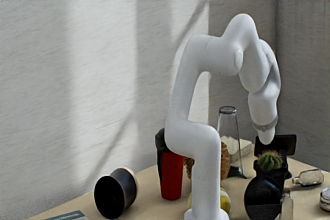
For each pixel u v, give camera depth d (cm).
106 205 298.4
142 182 318.0
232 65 263.6
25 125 299.1
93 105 314.9
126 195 293.9
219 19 345.0
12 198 300.4
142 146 331.4
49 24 298.7
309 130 359.3
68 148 311.2
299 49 357.0
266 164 297.4
